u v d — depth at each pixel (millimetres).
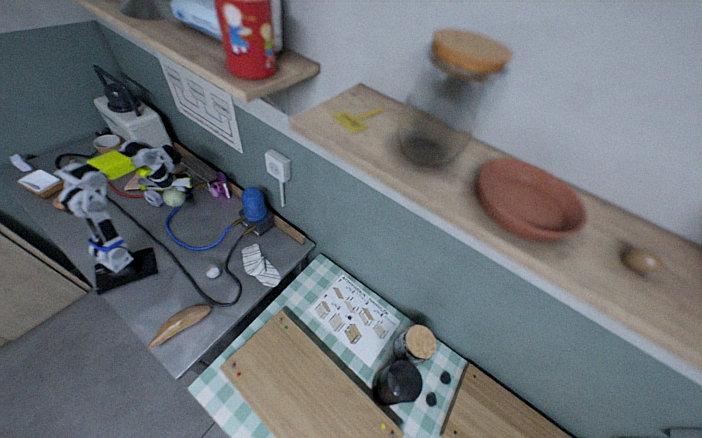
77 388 1347
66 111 1224
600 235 375
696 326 304
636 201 409
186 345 832
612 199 426
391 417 825
